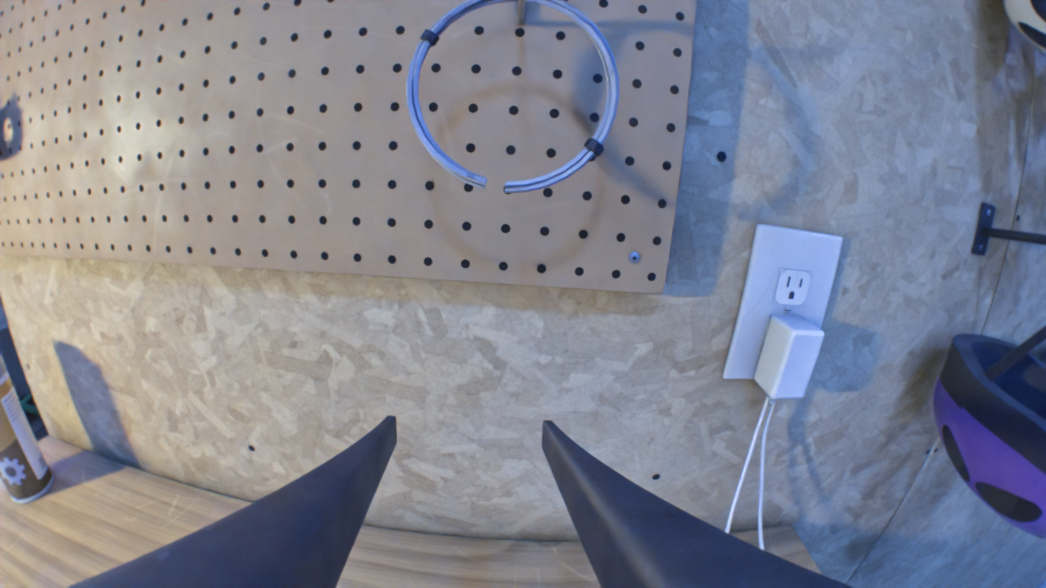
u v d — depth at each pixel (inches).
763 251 11.99
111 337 12.79
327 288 12.35
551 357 13.21
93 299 12.24
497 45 9.52
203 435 14.27
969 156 11.06
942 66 10.03
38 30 7.84
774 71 10.45
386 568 13.34
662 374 13.51
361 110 9.92
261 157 10.17
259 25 8.96
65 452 13.72
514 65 9.70
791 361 11.59
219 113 9.68
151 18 8.48
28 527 9.20
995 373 9.38
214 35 8.92
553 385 13.54
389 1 9.02
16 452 9.93
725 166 11.39
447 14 7.68
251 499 15.40
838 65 10.29
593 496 3.57
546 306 12.67
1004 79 9.92
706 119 10.96
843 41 10.02
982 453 9.04
